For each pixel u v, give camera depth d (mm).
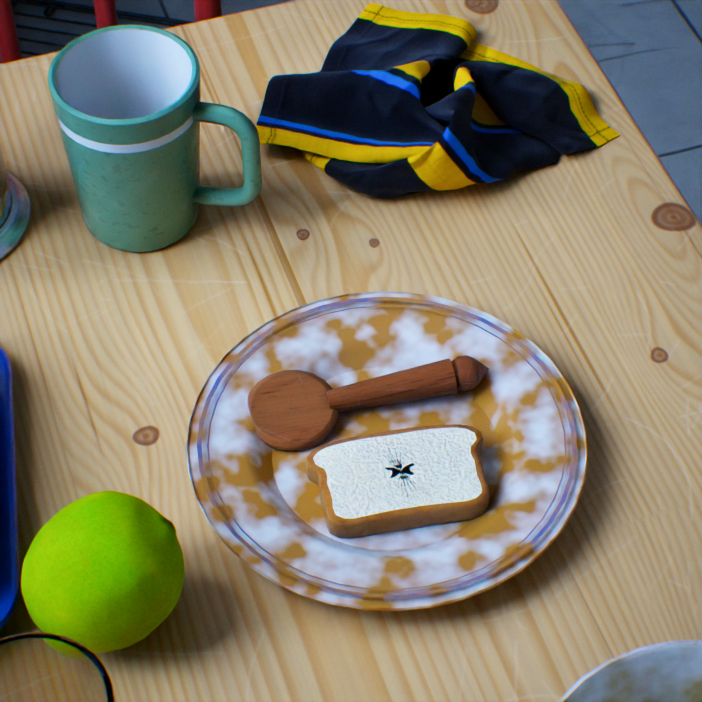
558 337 937
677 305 951
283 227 988
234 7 2264
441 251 976
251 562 829
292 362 908
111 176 925
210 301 953
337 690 805
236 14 1104
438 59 1034
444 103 986
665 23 2243
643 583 841
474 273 966
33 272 967
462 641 821
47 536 788
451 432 875
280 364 907
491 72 1020
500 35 1091
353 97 1023
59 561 777
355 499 849
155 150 914
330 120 1031
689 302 952
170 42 937
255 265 970
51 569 779
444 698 802
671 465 884
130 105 975
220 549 853
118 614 775
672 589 839
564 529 860
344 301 928
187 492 874
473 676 809
